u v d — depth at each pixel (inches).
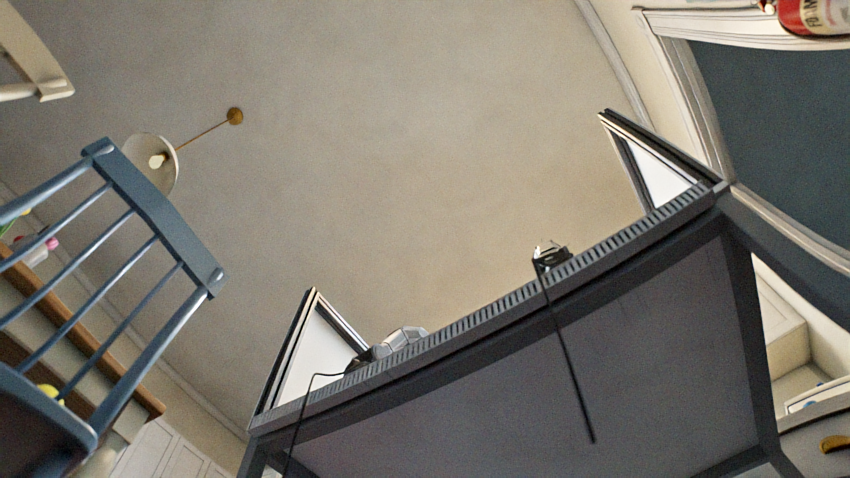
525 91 99.73
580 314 29.08
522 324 30.09
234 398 151.29
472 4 91.01
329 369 58.04
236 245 121.05
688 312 31.01
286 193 113.42
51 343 19.46
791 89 92.81
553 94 99.67
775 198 107.81
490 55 96.28
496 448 38.52
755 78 92.56
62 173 24.11
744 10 37.79
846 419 40.24
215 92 101.20
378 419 36.93
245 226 118.19
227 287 127.86
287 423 36.33
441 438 37.91
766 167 103.66
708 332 31.97
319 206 114.84
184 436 136.00
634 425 37.23
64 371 28.81
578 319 29.28
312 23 93.72
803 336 61.57
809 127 97.11
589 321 31.46
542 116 102.25
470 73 98.42
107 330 129.59
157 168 73.76
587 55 94.79
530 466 39.99
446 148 106.87
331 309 63.75
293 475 39.42
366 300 127.76
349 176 110.88
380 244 119.33
